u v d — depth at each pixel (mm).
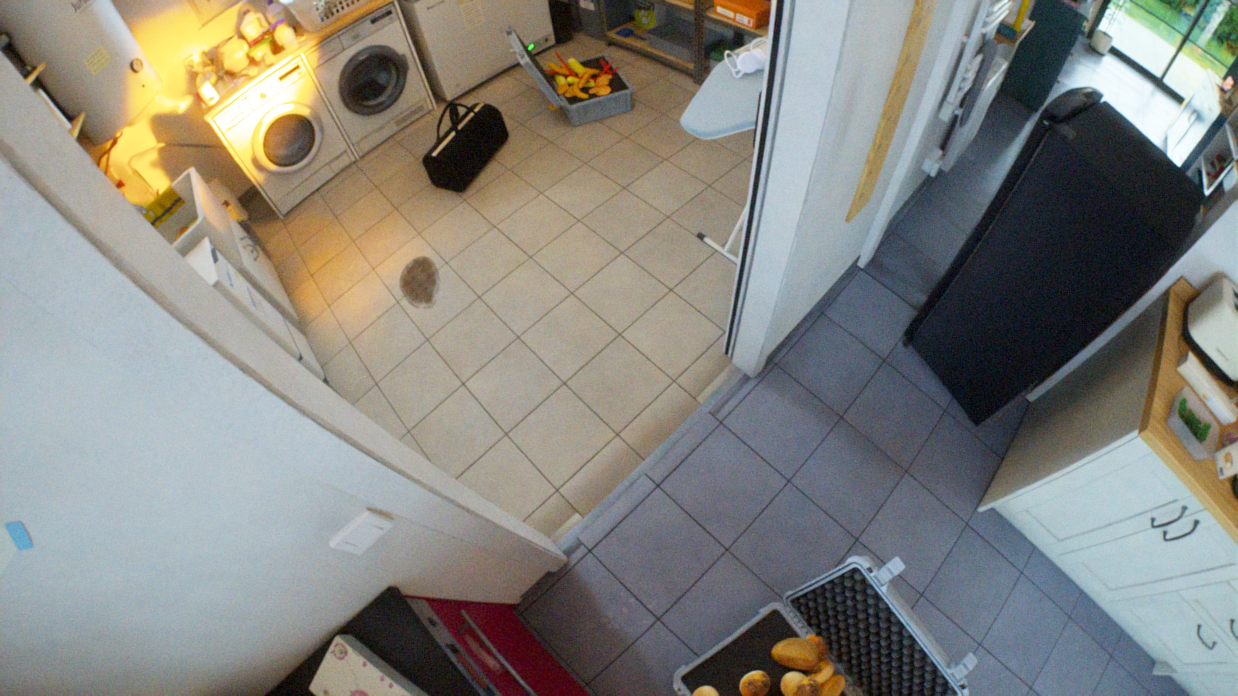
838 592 1190
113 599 306
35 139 143
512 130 2807
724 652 1328
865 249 2066
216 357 310
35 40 901
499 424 1904
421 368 2047
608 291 2175
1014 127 2712
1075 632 1279
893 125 1238
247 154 2207
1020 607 1380
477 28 2753
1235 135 1637
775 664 1295
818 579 1224
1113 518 1029
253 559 471
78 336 205
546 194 2500
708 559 1615
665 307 2117
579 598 1573
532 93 3001
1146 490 881
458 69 2872
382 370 2054
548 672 1175
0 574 182
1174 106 3138
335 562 615
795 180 1078
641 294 2157
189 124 2152
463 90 3012
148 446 293
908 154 1574
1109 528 1053
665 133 2689
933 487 1658
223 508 397
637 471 1783
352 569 661
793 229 1198
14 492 186
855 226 1699
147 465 298
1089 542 1155
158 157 2092
